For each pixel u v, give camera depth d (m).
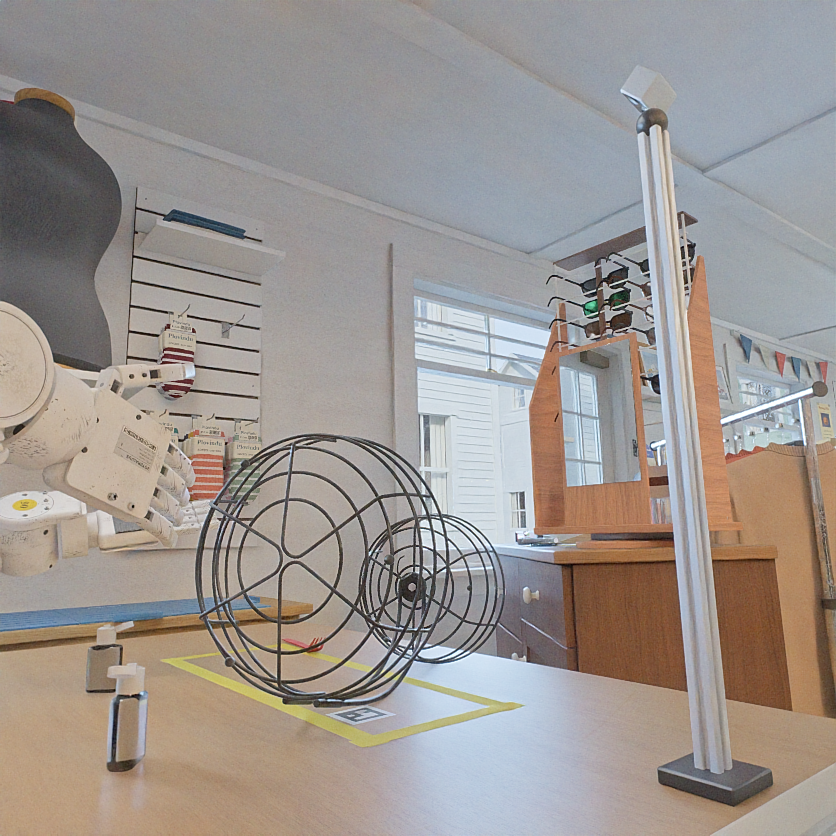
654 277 0.562
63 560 1.697
